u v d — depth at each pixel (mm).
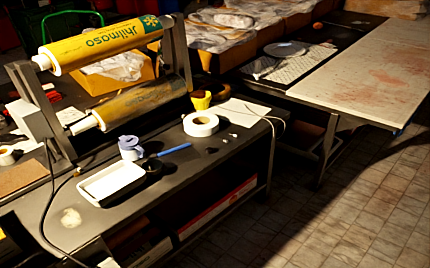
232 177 2158
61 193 1326
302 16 2609
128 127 1625
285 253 1921
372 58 2177
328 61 2167
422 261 1823
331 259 1872
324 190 2298
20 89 1222
